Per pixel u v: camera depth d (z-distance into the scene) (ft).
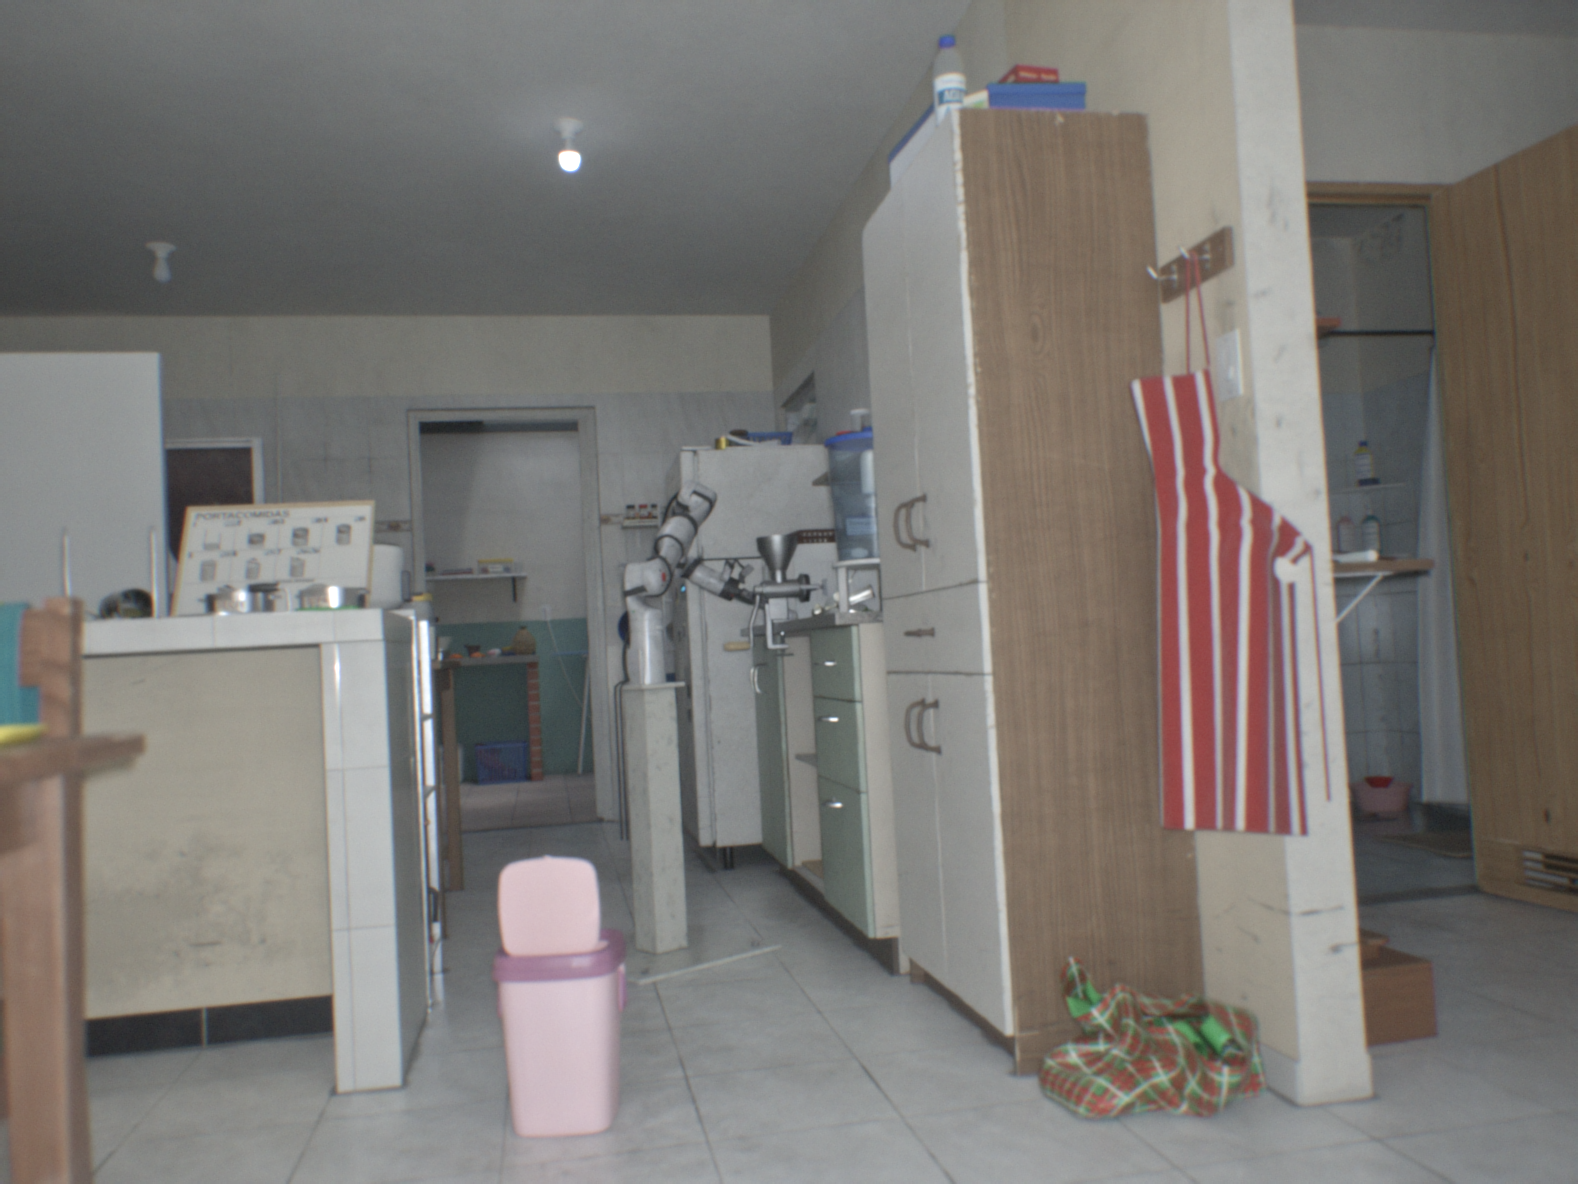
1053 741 7.776
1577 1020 8.081
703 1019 9.131
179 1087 8.229
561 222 16.254
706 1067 8.069
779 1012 9.205
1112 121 8.059
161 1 10.470
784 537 12.805
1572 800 10.821
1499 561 11.481
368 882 8.036
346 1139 7.156
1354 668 18.372
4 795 3.657
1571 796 10.829
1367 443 18.536
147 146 13.284
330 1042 9.053
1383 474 18.217
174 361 19.505
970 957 8.225
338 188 14.715
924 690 8.964
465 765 29.272
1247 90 7.150
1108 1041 7.253
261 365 19.744
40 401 12.069
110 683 9.137
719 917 12.619
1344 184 11.964
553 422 29.824
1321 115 11.954
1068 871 7.753
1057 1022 7.692
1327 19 11.866
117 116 12.546
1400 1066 7.424
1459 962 9.569
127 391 12.225
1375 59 12.095
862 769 10.133
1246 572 6.887
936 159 8.183
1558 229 10.717
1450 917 11.001
